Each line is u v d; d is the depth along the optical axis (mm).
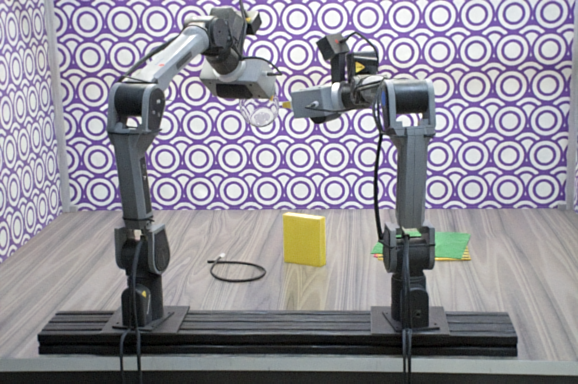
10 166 2414
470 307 1981
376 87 1831
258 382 1779
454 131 2699
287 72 2694
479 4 2616
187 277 2207
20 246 2479
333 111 2016
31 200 2559
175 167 2779
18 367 1794
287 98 2710
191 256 2363
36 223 2596
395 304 1770
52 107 2733
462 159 2716
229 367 1766
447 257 2289
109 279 2209
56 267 2307
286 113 2720
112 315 1854
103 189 2809
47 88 2693
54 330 1811
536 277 2156
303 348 1760
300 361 1754
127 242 1795
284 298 2055
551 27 2618
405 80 1725
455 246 2372
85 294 2114
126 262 1787
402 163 1690
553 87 2653
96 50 2717
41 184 2636
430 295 2054
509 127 2686
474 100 2676
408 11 2633
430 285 2116
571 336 1827
